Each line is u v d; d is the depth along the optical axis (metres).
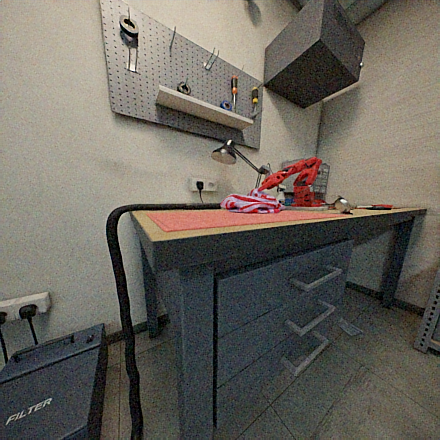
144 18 0.604
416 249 0.976
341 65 0.831
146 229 0.174
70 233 0.622
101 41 0.573
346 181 1.248
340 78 0.918
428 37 0.869
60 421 0.380
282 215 0.347
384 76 1.022
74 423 0.377
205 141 0.849
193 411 0.224
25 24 0.480
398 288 1.059
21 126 0.511
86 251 0.659
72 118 0.569
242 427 0.490
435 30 0.849
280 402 0.552
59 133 0.558
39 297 0.579
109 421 0.501
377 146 1.080
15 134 0.507
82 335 0.624
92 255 0.672
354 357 0.715
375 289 1.160
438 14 0.837
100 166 0.634
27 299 0.567
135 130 0.675
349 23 0.791
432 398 0.567
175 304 0.206
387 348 0.760
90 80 0.576
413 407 0.542
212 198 0.934
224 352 0.237
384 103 1.033
